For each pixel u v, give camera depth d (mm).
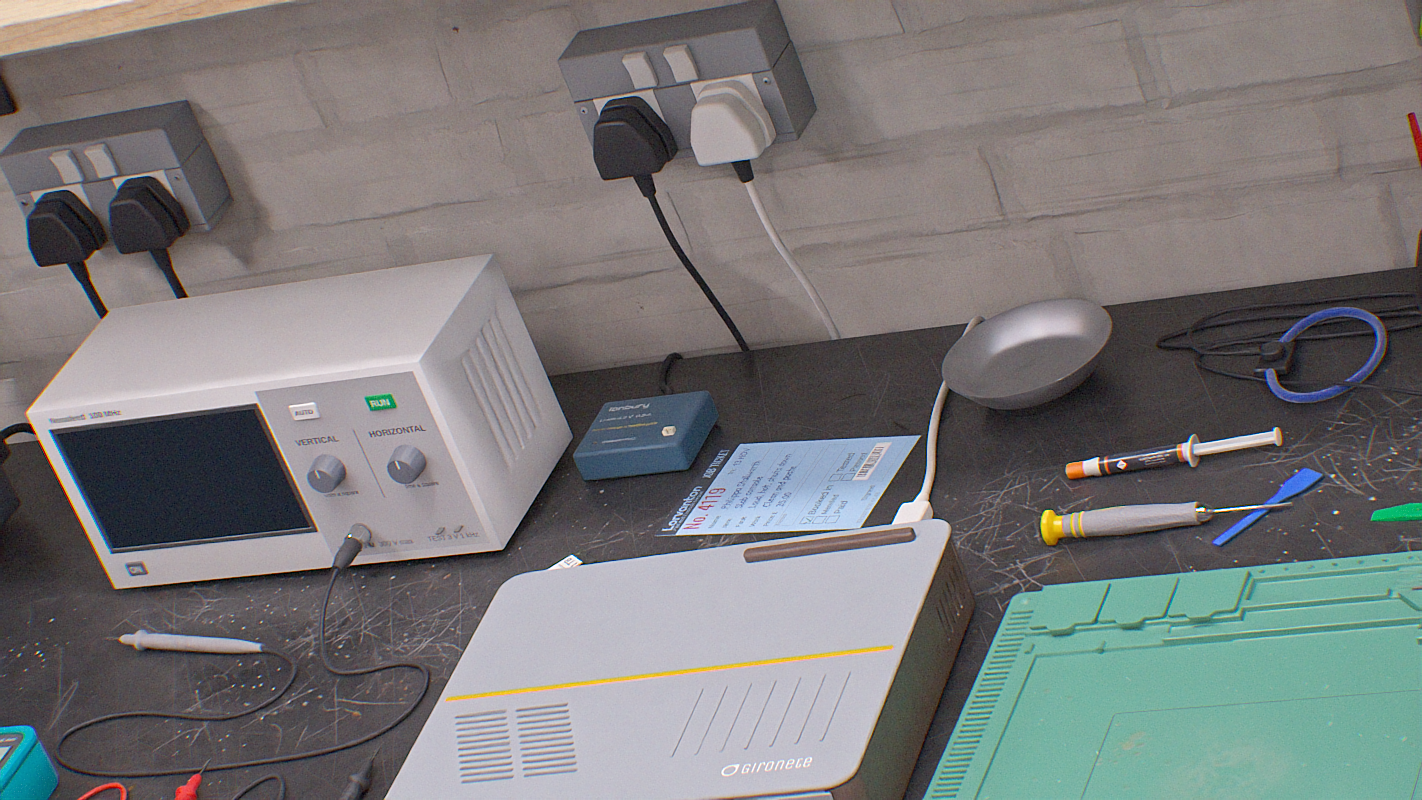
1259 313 2388
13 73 2692
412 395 2400
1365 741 1965
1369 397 2258
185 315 2567
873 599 2148
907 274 2533
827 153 2499
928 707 2116
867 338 2539
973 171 2469
